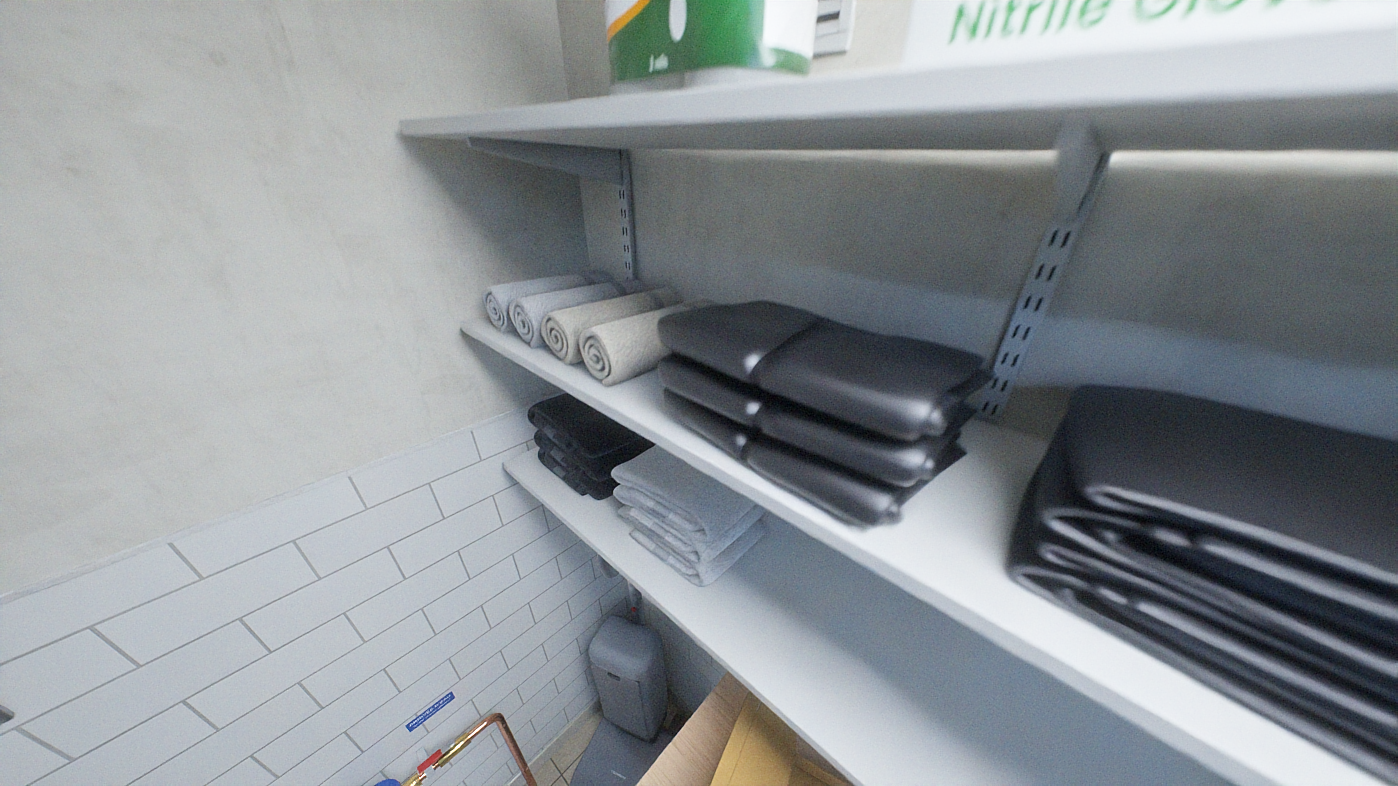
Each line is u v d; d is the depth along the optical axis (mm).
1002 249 440
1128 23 194
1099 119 195
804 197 558
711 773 756
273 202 549
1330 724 216
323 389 654
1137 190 363
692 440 438
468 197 714
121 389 508
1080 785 448
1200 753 221
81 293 465
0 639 502
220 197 515
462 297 760
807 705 505
